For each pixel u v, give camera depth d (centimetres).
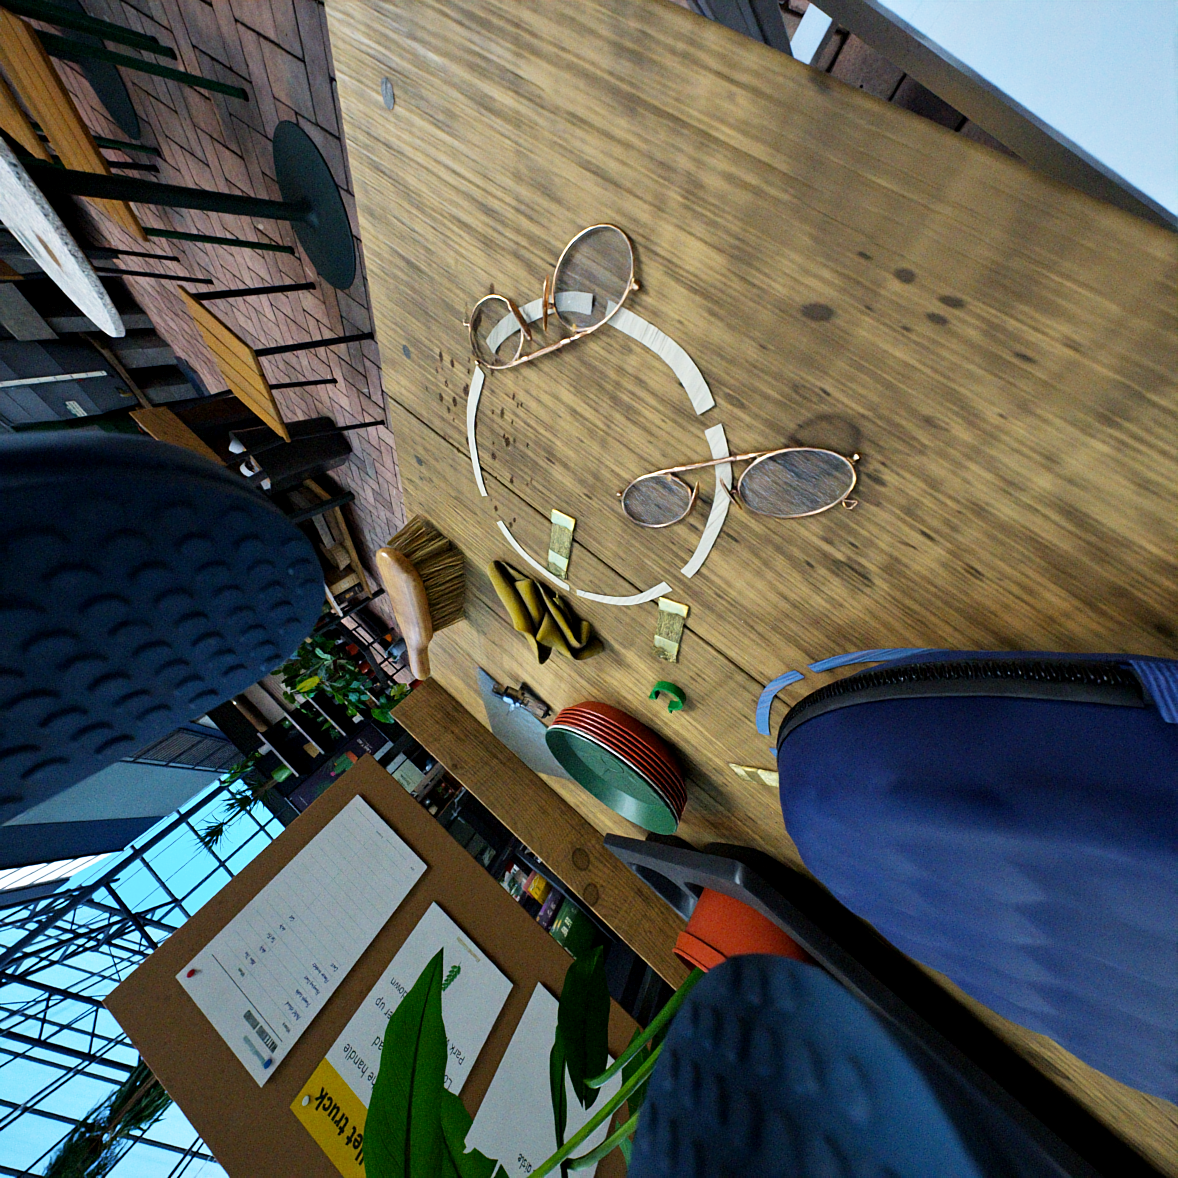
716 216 10.1
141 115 137.7
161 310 255.4
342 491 259.5
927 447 10.4
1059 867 7.8
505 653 42.7
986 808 8.4
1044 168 16.4
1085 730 8.0
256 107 104.5
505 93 11.2
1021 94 13.7
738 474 14.1
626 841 46.4
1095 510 9.3
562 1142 30.2
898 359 9.7
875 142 8.0
